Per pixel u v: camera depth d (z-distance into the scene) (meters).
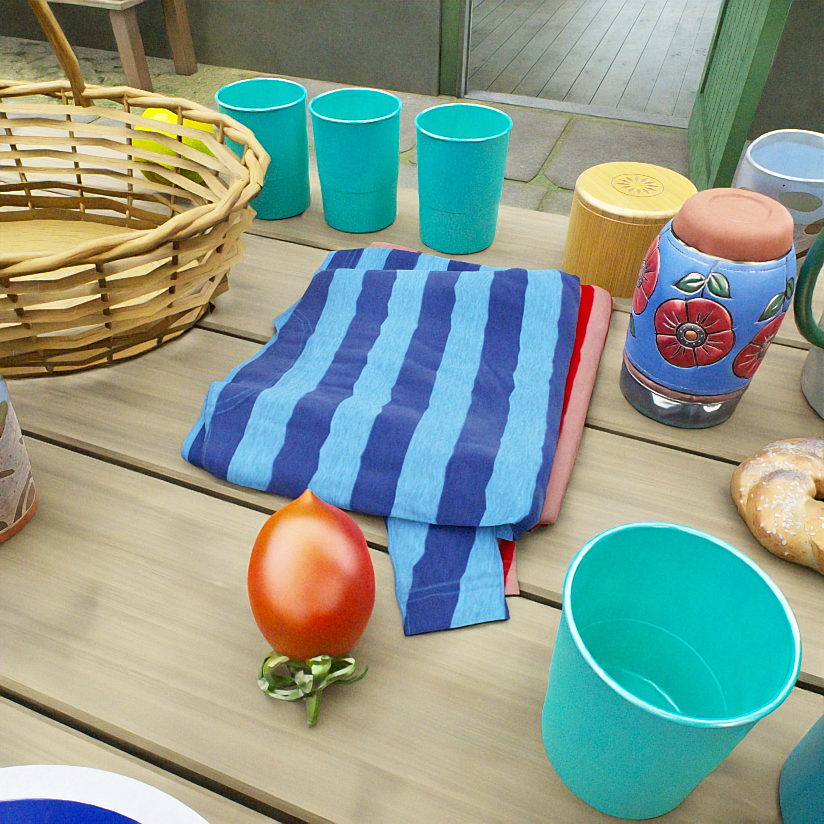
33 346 0.434
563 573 0.360
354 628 0.296
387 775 0.288
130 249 0.389
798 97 2.497
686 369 0.405
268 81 0.615
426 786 0.285
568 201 2.265
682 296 0.381
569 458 0.400
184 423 0.439
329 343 0.485
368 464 0.388
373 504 0.376
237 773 0.289
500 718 0.306
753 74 1.683
